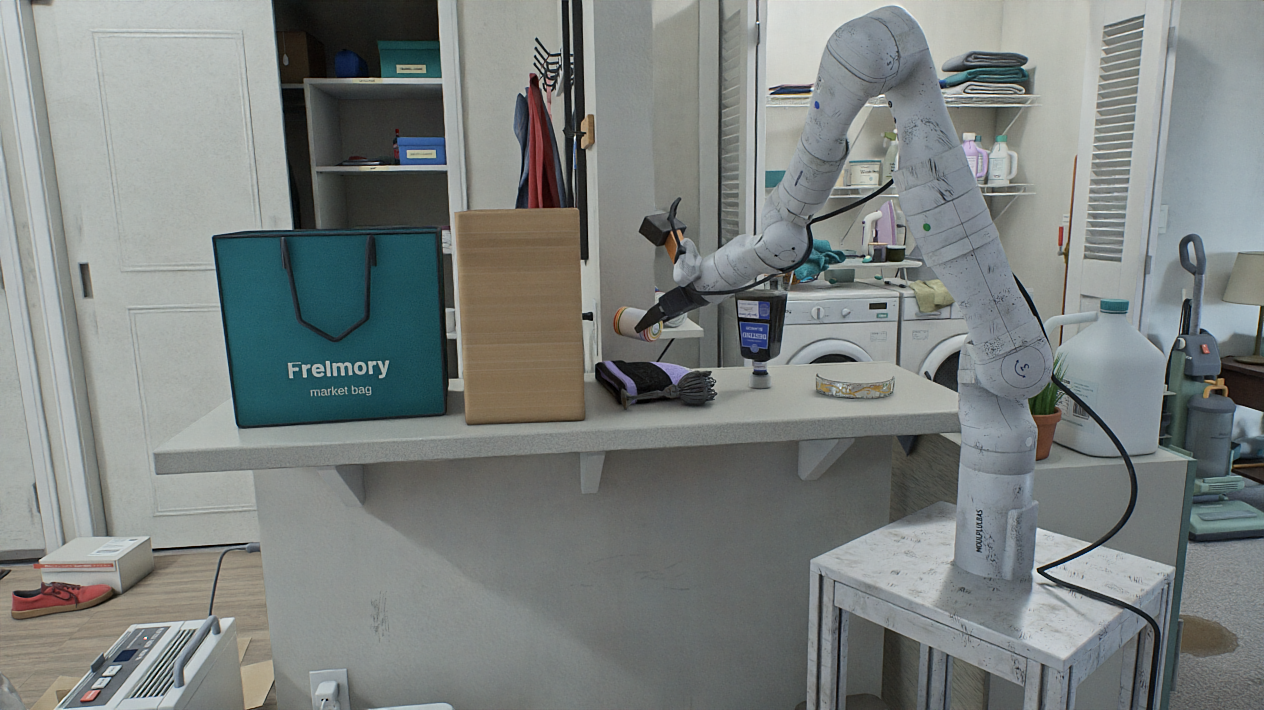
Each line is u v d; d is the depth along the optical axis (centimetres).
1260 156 335.4
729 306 306.6
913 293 360.1
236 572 293.1
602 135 159.7
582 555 163.4
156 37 278.8
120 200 286.9
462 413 139.4
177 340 297.9
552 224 127.3
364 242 130.2
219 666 157.8
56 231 285.4
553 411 132.8
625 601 166.4
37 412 292.0
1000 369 103.3
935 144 100.0
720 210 312.7
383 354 134.2
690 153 305.8
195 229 291.7
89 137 282.0
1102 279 322.1
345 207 367.0
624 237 163.8
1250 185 337.2
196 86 283.3
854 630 174.4
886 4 408.5
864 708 166.1
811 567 116.1
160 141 285.0
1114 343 141.3
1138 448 142.9
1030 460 107.4
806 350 355.7
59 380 290.7
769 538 167.9
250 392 131.3
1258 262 321.7
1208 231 338.6
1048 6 381.0
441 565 160.0
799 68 408.8
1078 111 363.4
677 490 163.4
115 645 157.1
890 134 407.5
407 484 156.2
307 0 352.3
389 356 134.4
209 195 290.3
